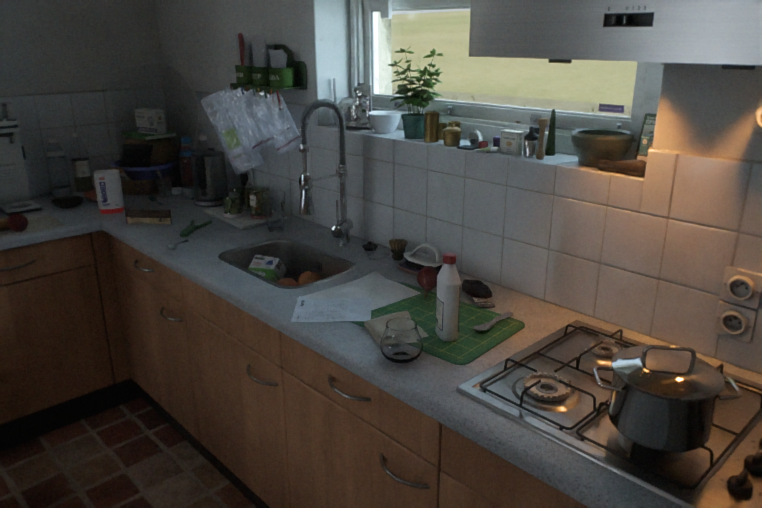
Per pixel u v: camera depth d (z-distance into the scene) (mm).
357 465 1607
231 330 1967
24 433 2615
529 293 1804
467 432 1224
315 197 2466
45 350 2544
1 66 2717
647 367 1076
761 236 1324
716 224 1384
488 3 1103
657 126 1439
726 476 1054
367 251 2179
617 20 944
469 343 1520
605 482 1052
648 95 1597
